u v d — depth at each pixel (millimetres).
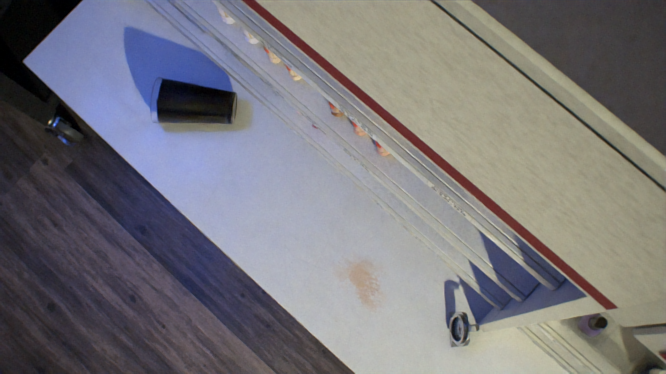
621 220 258
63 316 2426
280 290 1531
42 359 2404
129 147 1606
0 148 2546
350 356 1499
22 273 2460
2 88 2095
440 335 1496
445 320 1501
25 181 2519
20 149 2541
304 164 1576
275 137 1591
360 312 1514
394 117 381
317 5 320
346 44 336
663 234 239
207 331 2390
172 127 1609
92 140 2531
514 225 379
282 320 2383
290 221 1556
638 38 209
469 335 1449
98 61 1647
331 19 322
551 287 809
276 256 1544
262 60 1105
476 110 279
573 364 1239
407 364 1489
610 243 288
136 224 2468
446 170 392
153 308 2414
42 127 2550
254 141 1592
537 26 211
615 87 207
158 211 2472
